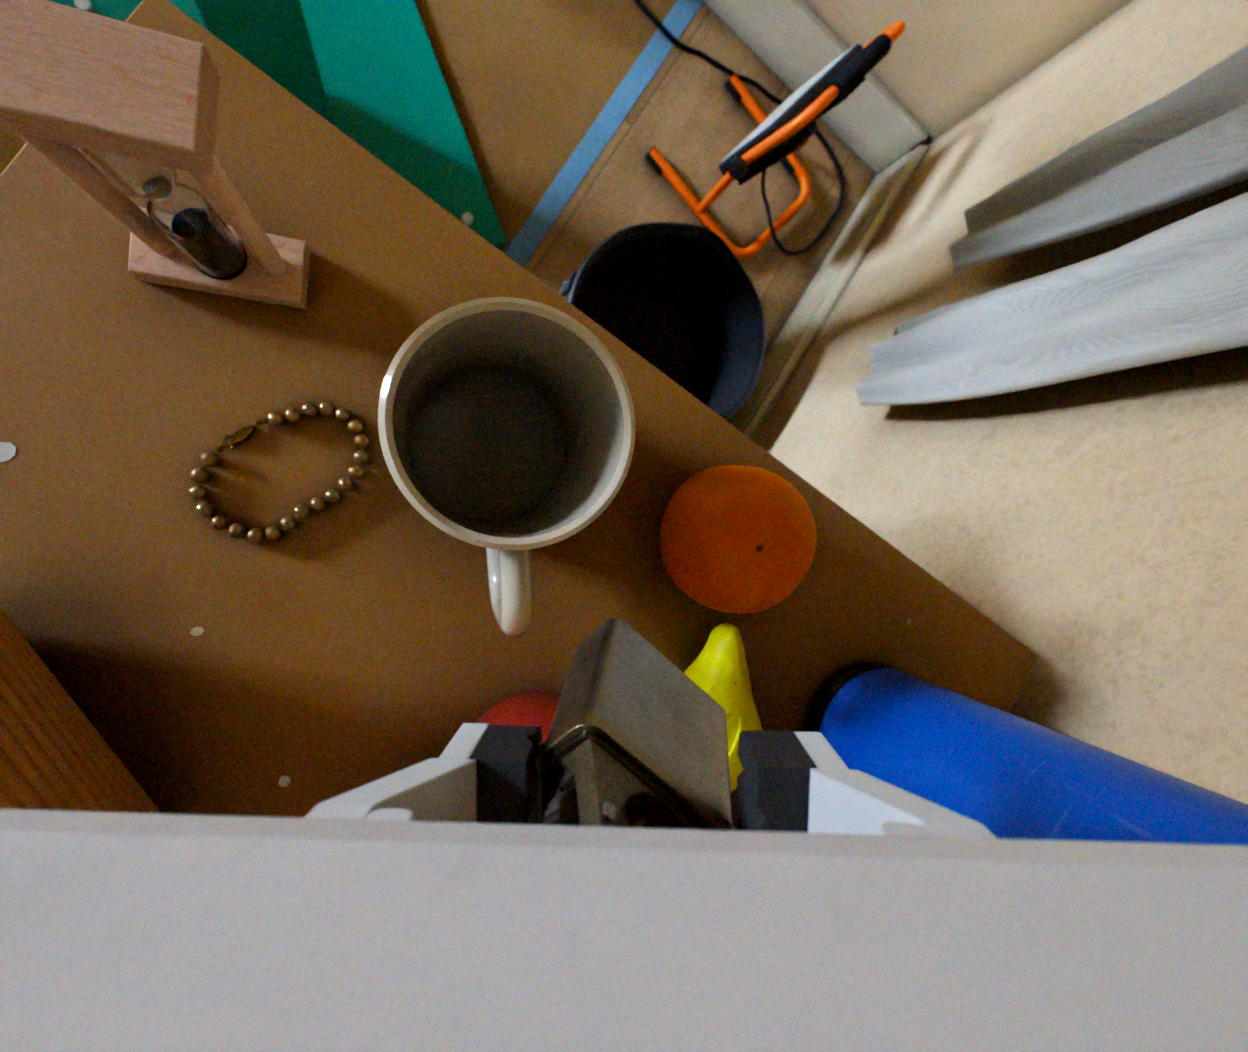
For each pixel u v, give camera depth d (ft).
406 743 0.888
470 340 0.688
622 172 3.457
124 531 0.770
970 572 1.618
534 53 3.272
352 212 0.825
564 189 3.362
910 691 0.958
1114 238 1.866
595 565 0.957
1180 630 1.137
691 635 1.014
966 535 1.701
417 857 0.186
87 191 0.580
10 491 0.733
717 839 0.200
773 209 3.751
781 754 0.326
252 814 0.833
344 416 0.820
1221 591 1.117
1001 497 1.671
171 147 0.435
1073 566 1.384
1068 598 1.352
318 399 0.826
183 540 0.790
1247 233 1.238
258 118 0.786
